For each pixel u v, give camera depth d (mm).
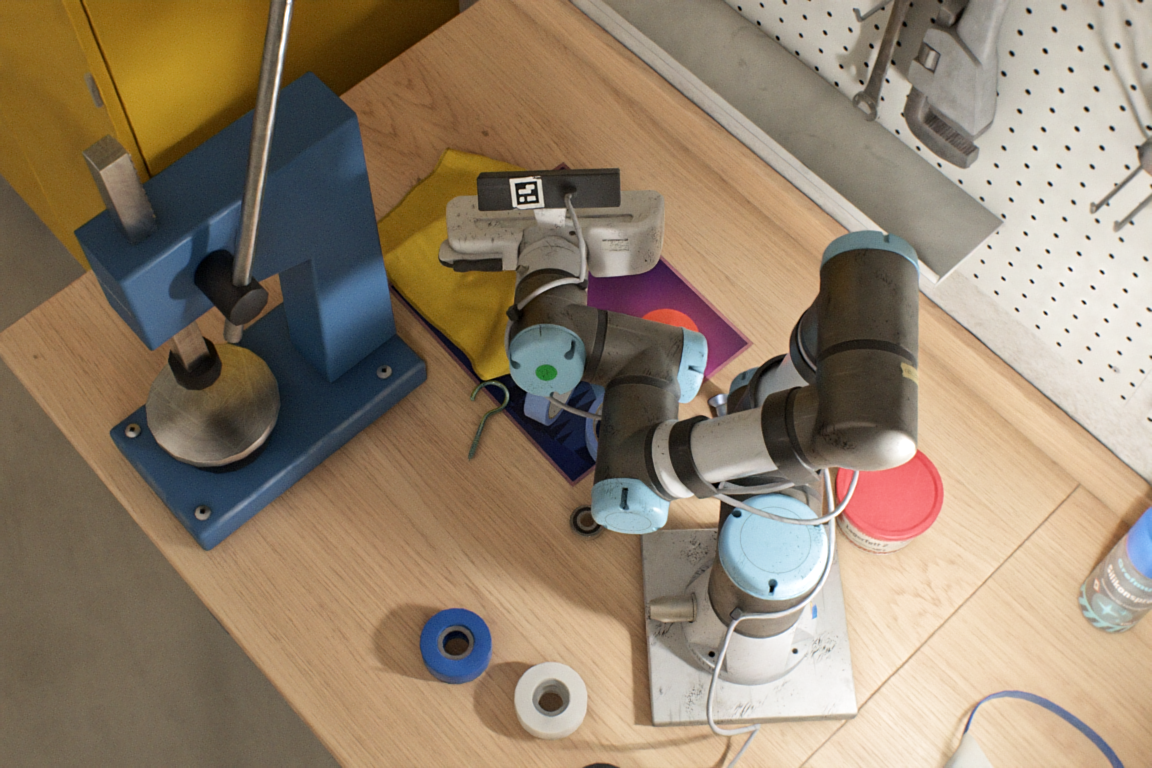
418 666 1410
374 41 1891
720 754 1369
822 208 1595
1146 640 1419
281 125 1219
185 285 1209
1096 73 1129
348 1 1798
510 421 1535
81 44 1534
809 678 1386
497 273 1601
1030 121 1221
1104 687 1397
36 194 2484
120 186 1102
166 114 1700
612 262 1333
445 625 1403
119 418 1537
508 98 1736
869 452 1050
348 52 1868
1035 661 1410
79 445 1522
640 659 1413
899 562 1459
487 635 1398
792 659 1373
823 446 1065
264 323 1545
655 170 1686
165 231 1169
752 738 1350
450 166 1681
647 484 1169
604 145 1703
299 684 1402
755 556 1226
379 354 1527
